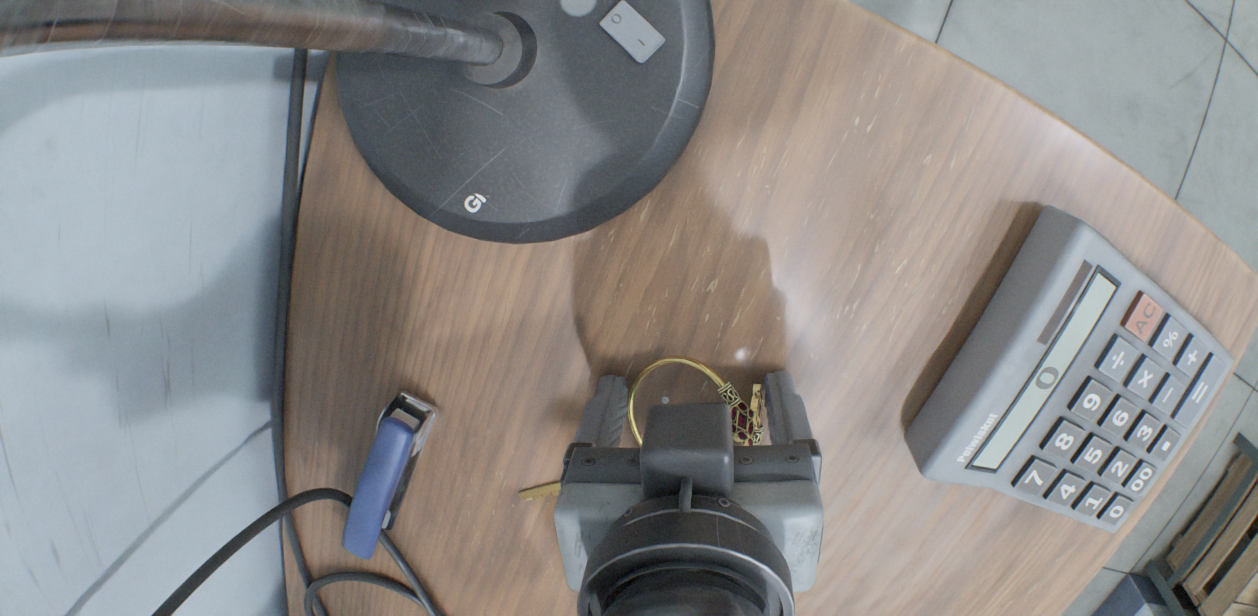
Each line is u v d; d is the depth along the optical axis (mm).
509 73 193
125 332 185
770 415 242
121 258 172
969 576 306
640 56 196
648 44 195
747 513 163
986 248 237
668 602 133
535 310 269
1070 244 198
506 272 263
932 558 302
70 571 162
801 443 206
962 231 236
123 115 149
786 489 173
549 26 199
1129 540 1178
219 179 219
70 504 162
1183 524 1150
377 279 271
